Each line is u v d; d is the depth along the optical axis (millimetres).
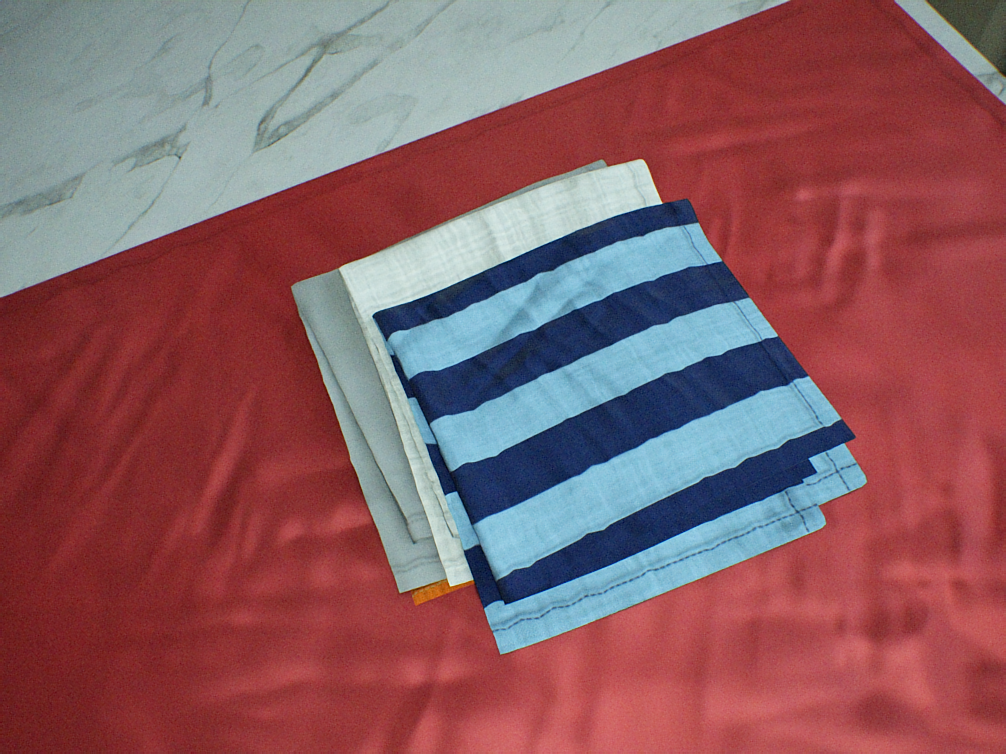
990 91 468
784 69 490
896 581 350
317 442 404
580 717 337
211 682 356
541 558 359
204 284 455
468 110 498
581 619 352
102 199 492
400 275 422
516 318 407
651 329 398
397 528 368
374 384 405
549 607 356
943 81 474
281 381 422
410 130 495
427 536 364
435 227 440
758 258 431
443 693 346
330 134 499
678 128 476
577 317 404
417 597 363
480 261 426
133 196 490
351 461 383
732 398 382
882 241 429
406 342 395
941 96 469
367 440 384
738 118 475
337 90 516
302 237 464
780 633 345
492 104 499
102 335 445
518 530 361
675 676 341
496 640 350
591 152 473
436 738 338
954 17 988
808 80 484
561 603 356
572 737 334
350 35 538
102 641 369
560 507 365
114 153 508
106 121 522
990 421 379
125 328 446
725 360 391
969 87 471
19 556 391
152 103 525
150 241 472
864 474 371
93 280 463
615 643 349
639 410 378
